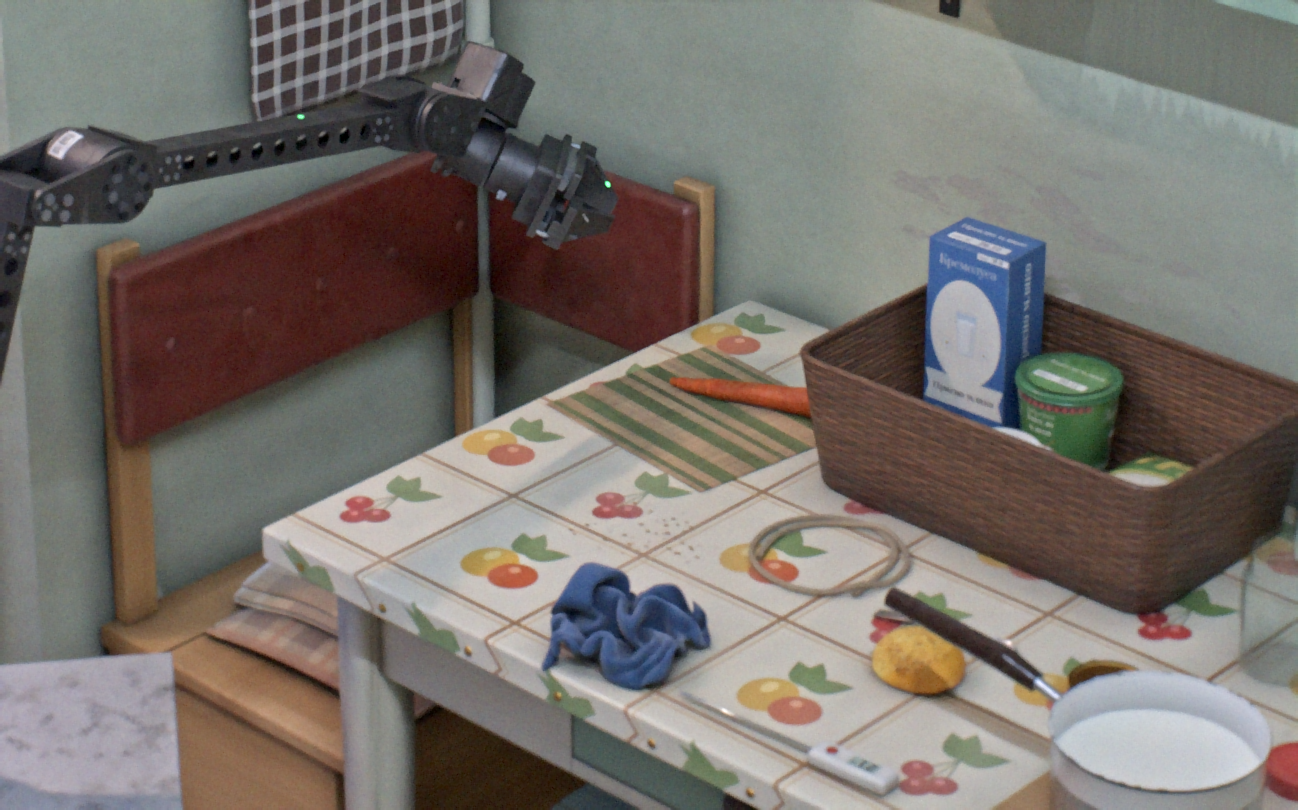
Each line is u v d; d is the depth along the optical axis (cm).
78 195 285.7
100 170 286.9
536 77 372.7
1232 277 315.0
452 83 327.3
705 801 287.0
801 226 351.0
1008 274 316.9
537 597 299.7
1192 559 298.0
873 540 309.1
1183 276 318.8
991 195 332.3
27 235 285.4
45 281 339.3
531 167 326.6
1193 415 316.1
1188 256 317.9
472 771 349.5
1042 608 297.9
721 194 357.7
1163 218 318.8
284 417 368.6
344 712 317.6
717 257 360.4
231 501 365.7
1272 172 309.0
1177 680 267.0
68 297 342.0
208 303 347.5
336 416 374.5
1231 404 313.1
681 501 315.9
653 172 363.9
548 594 300.2
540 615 296.8
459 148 322.4
